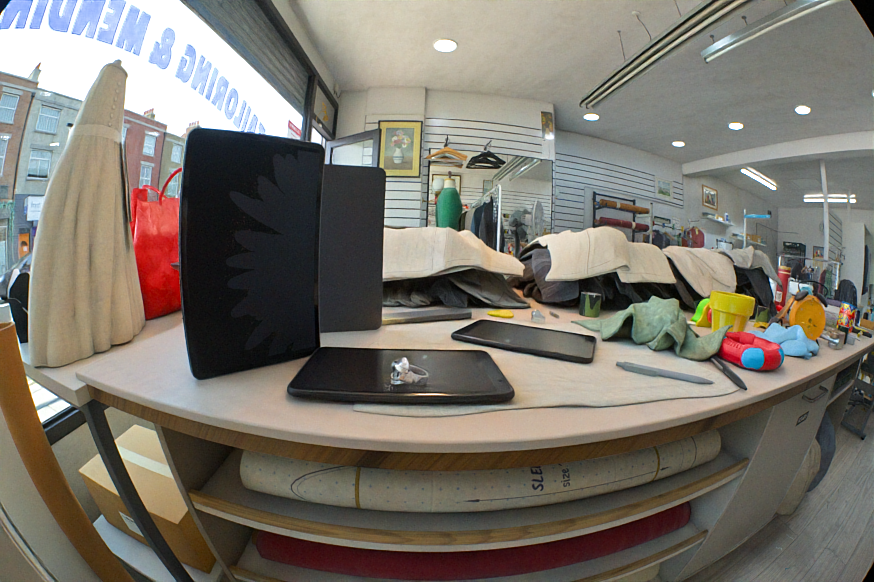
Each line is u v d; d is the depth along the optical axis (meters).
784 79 0.968
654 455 0.428
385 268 0.687
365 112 3.270
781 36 0.594
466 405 0.269
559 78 2.608
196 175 0.231
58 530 0.167
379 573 0.443
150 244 0.535
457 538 0.364
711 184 4.233
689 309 0.799
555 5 1.495
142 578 0.408
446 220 3.026
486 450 0.219
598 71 2.281
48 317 0.233
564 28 1.754
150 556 0.394
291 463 0.418
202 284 0.257
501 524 0.405
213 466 0.442
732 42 0.941
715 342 0.365
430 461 0.233
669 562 0.507
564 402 0.267
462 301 0.700
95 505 0.456
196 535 0.446
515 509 0.437
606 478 0.414
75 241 0.280
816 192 2.429
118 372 0.236
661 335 0.391
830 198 2.215
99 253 0.325
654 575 0.492
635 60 1.483
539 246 1.149
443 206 3.004
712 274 0.742
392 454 0.231
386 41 2.203
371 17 1.825
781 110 1.376
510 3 1.576
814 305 0.354
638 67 1.530
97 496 0.388
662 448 0.436
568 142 4.118
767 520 0.479
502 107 3.273
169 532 0.404
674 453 0.425
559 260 0.746
